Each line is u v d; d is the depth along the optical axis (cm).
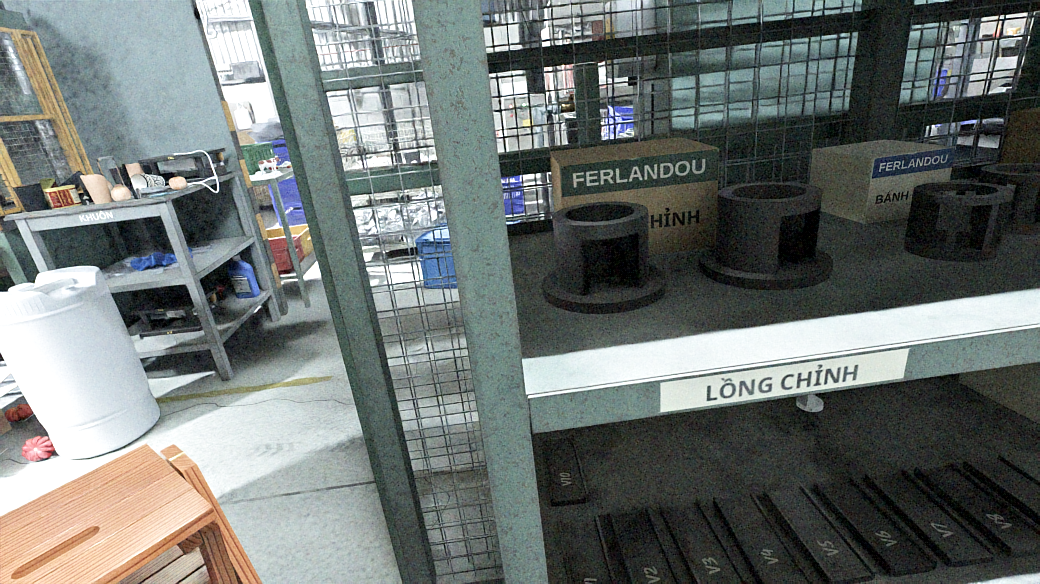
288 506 158.2
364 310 89.5
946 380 97.6
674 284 58.0
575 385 41.0
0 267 237.3
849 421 89.8
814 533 68.6
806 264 56.1
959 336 41.8
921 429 86.1
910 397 94.1
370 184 84.2
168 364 261.9
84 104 258.2
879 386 98.1
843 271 56.3
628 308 52.7
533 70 836.1
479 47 30.8
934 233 60.8
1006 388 88.4
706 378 40.9
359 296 88.5
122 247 274.0
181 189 228.1
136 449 83.8
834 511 71.9
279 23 72.7
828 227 70.8
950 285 50.3
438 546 138.1
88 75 253.7
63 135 240.9
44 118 231.4
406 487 104.2
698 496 77.8
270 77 81.5
